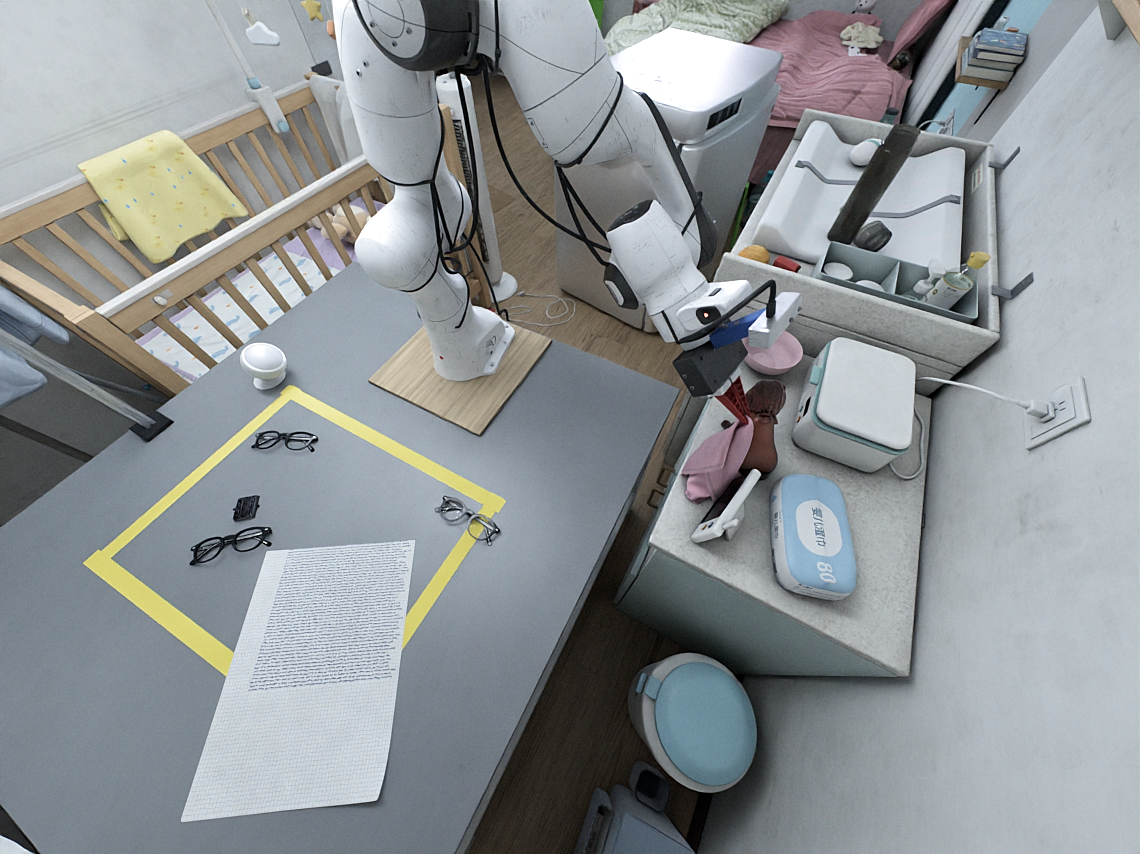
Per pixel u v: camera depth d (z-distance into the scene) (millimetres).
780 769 834
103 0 1090
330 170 1725
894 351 854
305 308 1082
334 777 563
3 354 945
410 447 849
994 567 568
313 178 1740
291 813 544
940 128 1721
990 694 495
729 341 526
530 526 756
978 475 674
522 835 1080
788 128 2329
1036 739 428
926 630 633
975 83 1335
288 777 563
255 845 527
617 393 925
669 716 832
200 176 1331
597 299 2100
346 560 723
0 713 604
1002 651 504
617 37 2647
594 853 989
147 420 856
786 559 637
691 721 824
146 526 758
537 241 2524
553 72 402
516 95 441
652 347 2036
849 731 694
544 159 3096
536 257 2437
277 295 1131
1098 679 401
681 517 728
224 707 607
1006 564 552
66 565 720
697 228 570
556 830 1085
